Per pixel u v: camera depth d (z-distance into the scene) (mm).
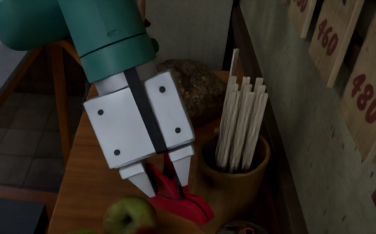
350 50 363
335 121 427
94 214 596
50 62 2254
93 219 589
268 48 730
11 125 2125
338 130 418
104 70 386
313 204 471
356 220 362
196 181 563
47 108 2275
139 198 546
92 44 383
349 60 364
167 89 403
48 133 2104
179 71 788
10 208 1390
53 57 1204
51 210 1527
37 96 2354
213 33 1071
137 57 390
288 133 587
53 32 434
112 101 403
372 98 292
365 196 350
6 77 840
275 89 670
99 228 577
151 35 1073
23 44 420
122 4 385
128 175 424
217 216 557
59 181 1847
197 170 552
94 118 406
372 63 295
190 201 440
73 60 2250
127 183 653
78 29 385
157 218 549
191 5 1022
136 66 395
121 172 423
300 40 556
